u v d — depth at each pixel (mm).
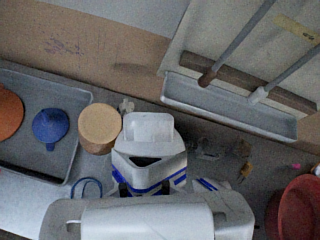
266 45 386
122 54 529
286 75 377
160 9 389
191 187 623
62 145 580
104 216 98
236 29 372
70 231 179
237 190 651
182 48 448
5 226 472
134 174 251
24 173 504
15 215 488
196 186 605
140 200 107
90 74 638
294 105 485
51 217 192
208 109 536
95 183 567
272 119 575
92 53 547
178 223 98
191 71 509
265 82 471
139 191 250
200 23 380
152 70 563
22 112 574
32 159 547
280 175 706
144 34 455
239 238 166
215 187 564
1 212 481
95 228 96
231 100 563
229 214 193
